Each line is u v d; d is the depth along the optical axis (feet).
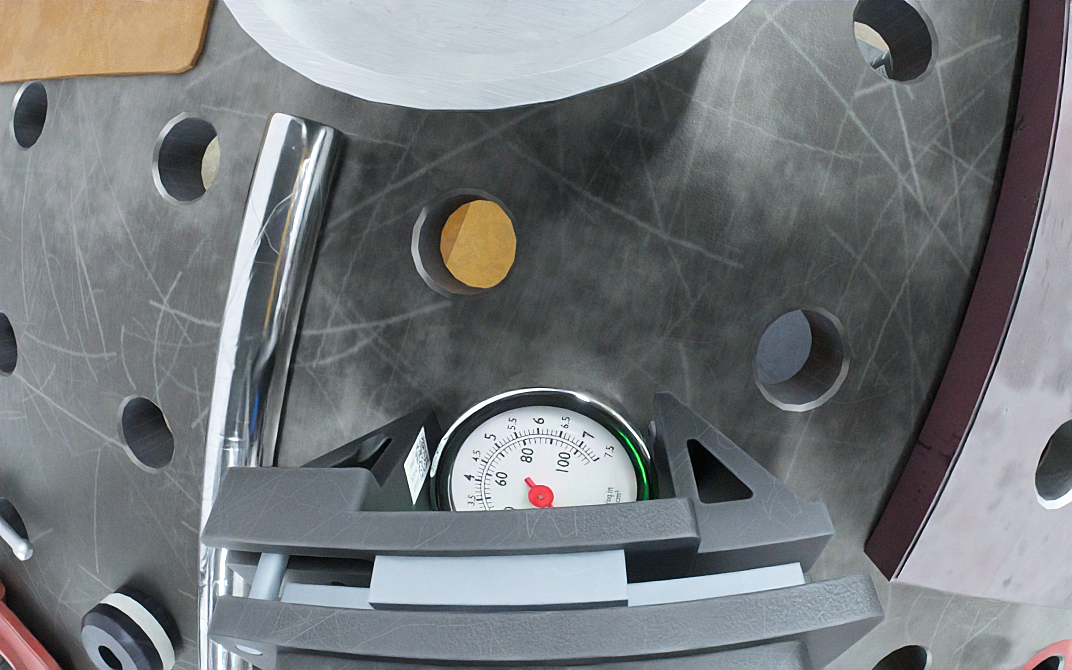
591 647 0.207
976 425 0.384
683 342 0.462
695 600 0.217
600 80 0.312
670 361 0.465
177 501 0.537
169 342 0.507
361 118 0.456
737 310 0.454
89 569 0.578
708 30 0.301
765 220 0.440
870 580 0.210
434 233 0.522
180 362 0.509
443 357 0.481
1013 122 0.400
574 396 0.377
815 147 0.427
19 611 0.629
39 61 0.465
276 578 0.261
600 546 0.247
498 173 0.454
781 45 0.416
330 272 0.479
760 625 0.203
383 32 0.392
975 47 0.394
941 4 0.391
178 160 0.517
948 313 0.435
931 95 0.408
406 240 0.469
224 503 0.280
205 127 0.519
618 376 0.471
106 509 0.554
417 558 0.257
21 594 0.618
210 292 0.494
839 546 0.477
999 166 0.409
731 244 0.446
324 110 0.458
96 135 0.482
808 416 0.461
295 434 0.507
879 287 0.439
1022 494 0.388
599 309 0.464
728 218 0.443
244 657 0.245
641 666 0.208
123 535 0.557
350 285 0.479
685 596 0.243
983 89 0.400
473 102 0.320
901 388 0.450
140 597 0.558
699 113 0.432
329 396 0.497
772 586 0.239
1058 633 0.472
